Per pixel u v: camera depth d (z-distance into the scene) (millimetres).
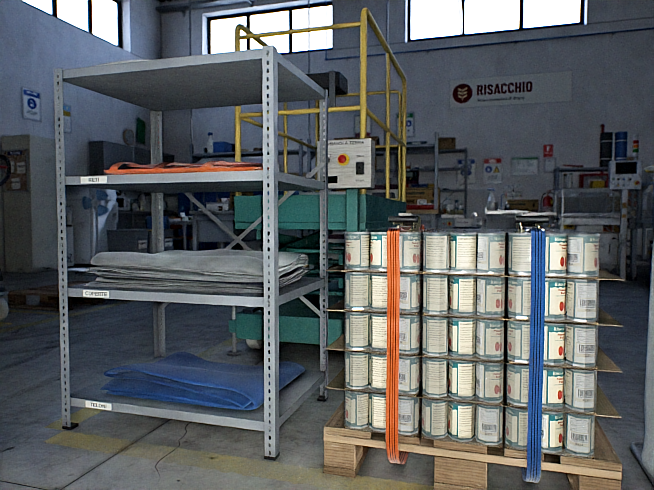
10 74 7366
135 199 9356
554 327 1329
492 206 5725
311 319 2692
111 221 8551
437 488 1433
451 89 9084
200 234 5918
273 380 1599
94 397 1840
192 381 1766
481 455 1393
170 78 1792
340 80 2653
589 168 7215
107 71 1736
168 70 1696
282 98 2090
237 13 10446
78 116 8612
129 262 1834
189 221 7793
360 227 2593
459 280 1396
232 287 1754
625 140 7165
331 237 5575
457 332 1405
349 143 2489
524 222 1504
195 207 10141
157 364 1924
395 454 1463
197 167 1920
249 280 1701
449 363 1441
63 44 8286
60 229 1818
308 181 1897
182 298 1688
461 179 9100
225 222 5817
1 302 3714
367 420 1513
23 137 7132
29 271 7203
